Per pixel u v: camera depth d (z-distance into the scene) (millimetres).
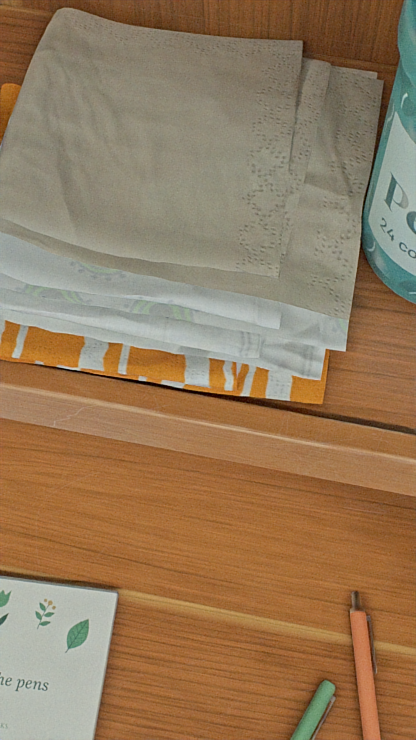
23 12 483
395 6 441
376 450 376
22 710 640
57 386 387
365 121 446
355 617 667
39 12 483
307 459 391
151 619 675
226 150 426
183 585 685
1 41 475
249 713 649
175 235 406
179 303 394
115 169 421
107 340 395
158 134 430
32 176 403
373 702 644
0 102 449
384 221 389
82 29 462
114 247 401
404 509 711
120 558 693
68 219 401
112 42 463
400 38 325
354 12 448
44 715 639
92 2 474
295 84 450
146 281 400
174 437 398
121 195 415
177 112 436
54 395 386
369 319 410
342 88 457
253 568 691
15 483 717
